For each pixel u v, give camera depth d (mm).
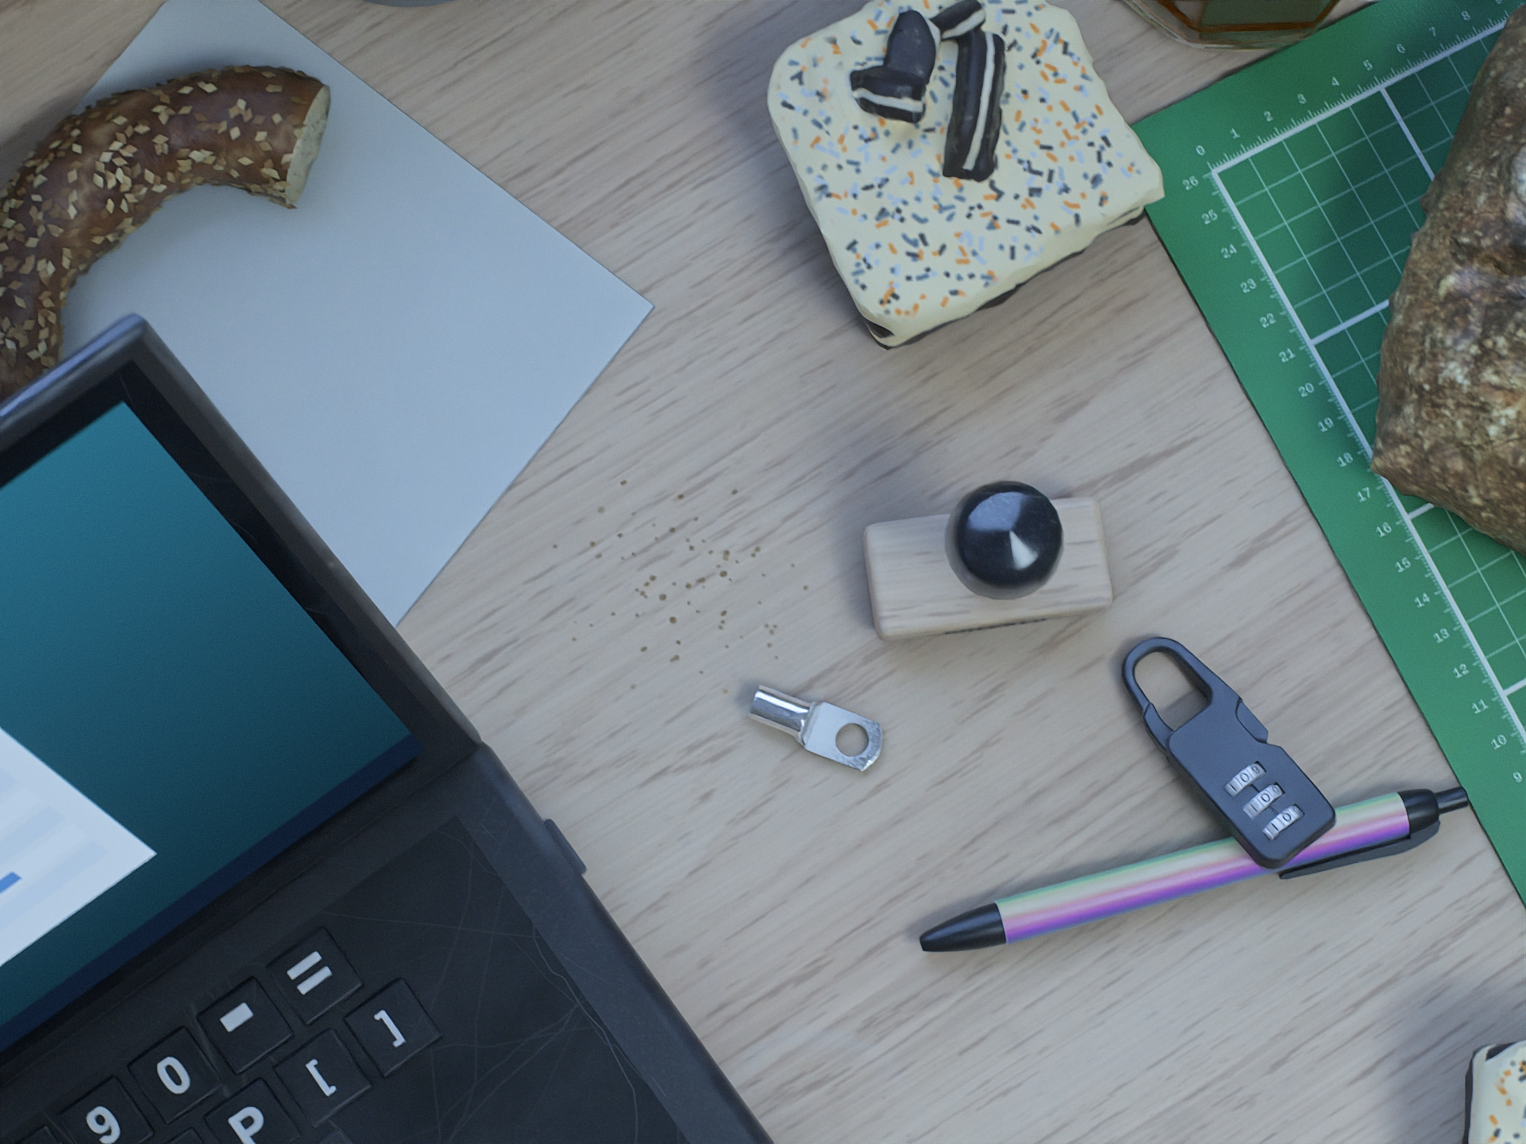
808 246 739
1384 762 724
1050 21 704
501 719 723
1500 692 723
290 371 733
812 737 720
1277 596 729
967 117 689
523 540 729
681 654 726
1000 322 737
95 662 573
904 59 698
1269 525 731
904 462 732
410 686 661
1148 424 734
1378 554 728
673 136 743
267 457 730
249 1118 693
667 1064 697
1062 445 733
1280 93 743
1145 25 748
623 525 730
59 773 597
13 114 742
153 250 737
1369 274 737
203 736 621
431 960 699
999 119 700
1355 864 720
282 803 666
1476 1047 715
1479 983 717
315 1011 696
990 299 728
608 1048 697
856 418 734
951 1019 715
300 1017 696
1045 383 735
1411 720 725
